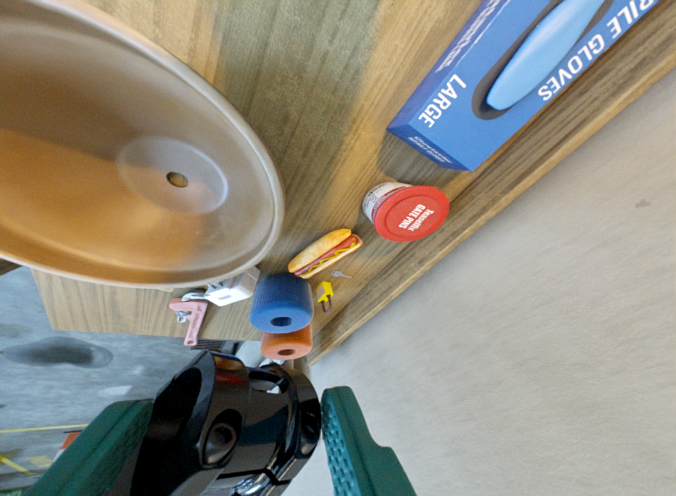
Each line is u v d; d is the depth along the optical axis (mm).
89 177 232
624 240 201
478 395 252
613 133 239
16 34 125
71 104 180
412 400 320
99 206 244
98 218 244
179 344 2005
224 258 265
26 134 183
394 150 287
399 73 231
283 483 64
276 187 179
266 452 63
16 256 190
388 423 340
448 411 272
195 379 80
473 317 291
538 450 196
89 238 235
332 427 69
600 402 177
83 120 195
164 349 2026
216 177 269
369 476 52
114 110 194
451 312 322
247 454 59
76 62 146
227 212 290
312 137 261
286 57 209
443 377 294
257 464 61
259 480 63
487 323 274
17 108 167
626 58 225
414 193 243
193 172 261
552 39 175
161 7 177
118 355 1976
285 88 225
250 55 204
